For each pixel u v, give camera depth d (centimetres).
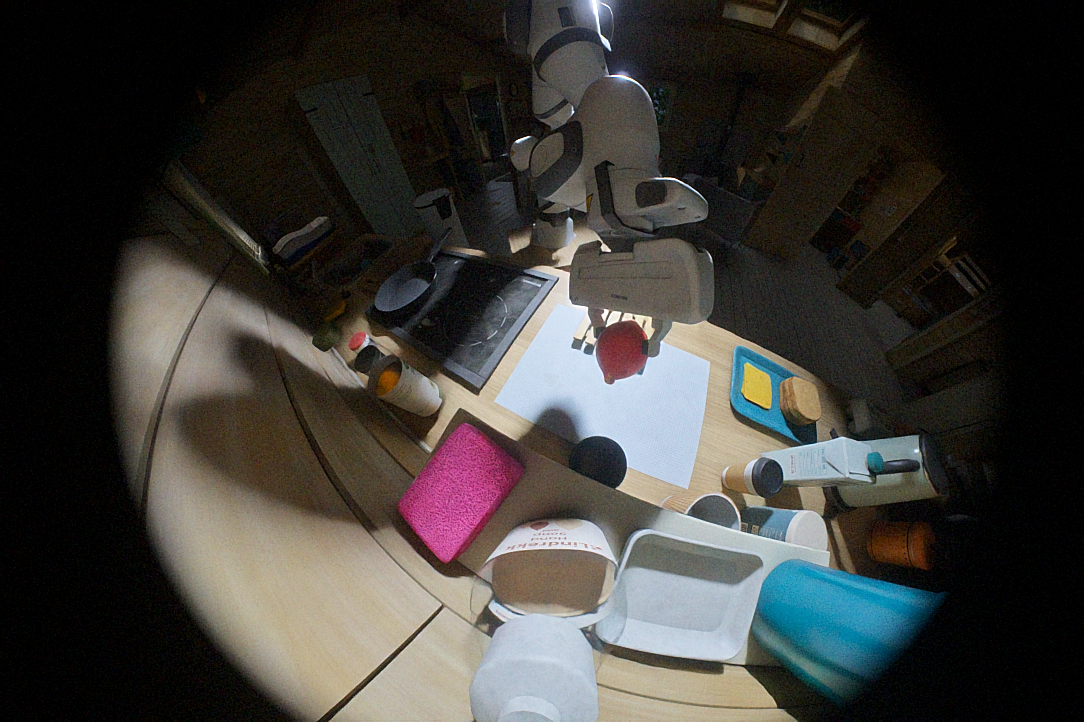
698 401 38.9
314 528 5.9
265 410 9.2
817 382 38.8
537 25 11.7
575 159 17.4
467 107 217.2
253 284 25.9
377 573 6.5
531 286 56.5
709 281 15.1
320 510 7.3
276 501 5.2
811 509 23.8
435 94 166.5
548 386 41.7
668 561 10.8
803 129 96.2
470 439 13.7
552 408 39.3
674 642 7.0
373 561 7.0
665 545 11.5
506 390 41.3
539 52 14.4
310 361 26.1
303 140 84.8
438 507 11.1
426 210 138.0
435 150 223.5
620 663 6.2
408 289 58.4
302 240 62.2
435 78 151.2
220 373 6.6
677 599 9.1
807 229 163.2
